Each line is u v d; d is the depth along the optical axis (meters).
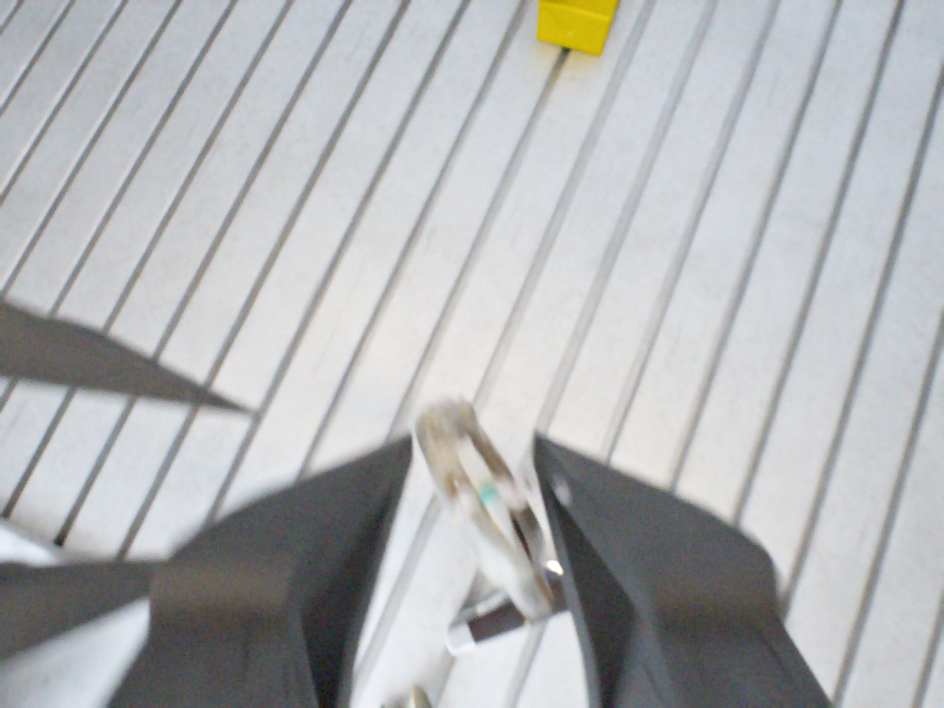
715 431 0.360
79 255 0.408
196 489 0.368
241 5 0.444
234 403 0.120
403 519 0.358
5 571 0.113
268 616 0.065
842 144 0.396
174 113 0.427
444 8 0.434
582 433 0.364
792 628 0.335
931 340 0.365
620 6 0.427
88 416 0.382
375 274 0.393
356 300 0.389
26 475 0.381
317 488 0.093
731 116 0.417
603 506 0.087
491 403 0.371
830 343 0.368
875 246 0.380
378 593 0.350
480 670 0.338
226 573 0.066
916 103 0.400
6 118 0.434
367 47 0.430
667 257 0.385
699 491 0.353
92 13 0.450
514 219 0.396
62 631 0.096
